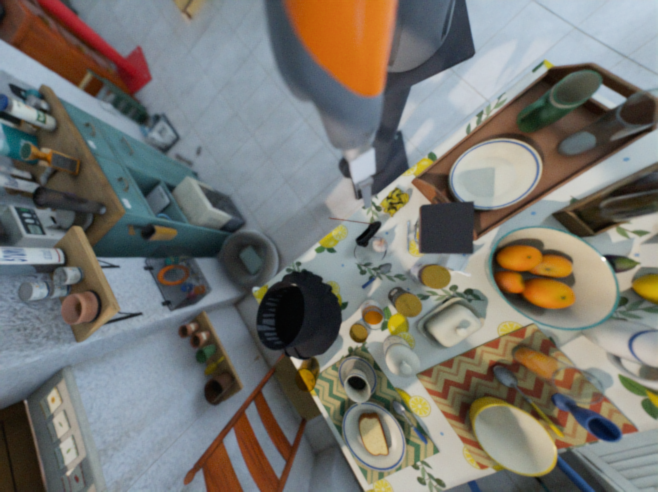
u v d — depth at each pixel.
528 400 0.436
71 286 0.666
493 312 0.473
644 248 0.408
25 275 0.664
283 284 0.508
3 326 0.575
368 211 0.568
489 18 1.148
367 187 0.356
